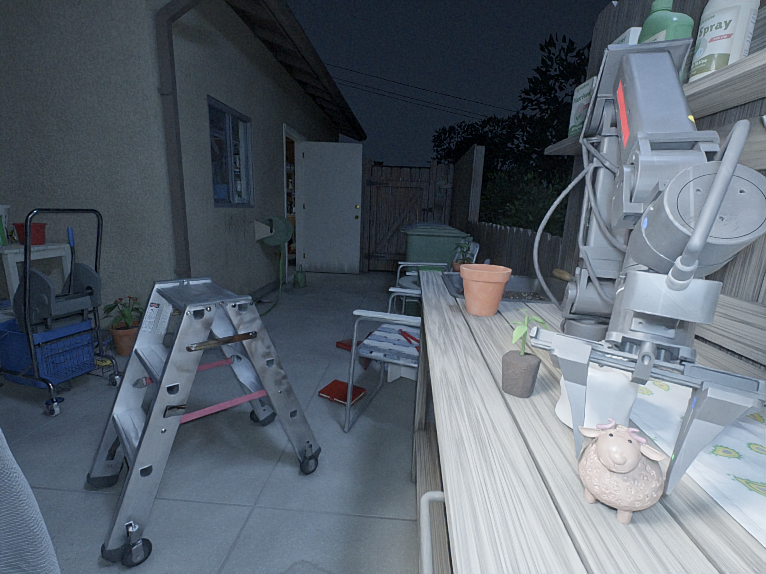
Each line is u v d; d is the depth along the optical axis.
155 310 1.387
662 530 0.265
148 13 2.266
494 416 0.405
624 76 0.426
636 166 0.324
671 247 0.258
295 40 3.488
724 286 0.742
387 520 1.298
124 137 2.423
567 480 0.311
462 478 0.308
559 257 1.563
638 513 0.280
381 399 2.116
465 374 0.506
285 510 1.321
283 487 1.428
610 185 0.510
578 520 0.271
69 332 1.924
